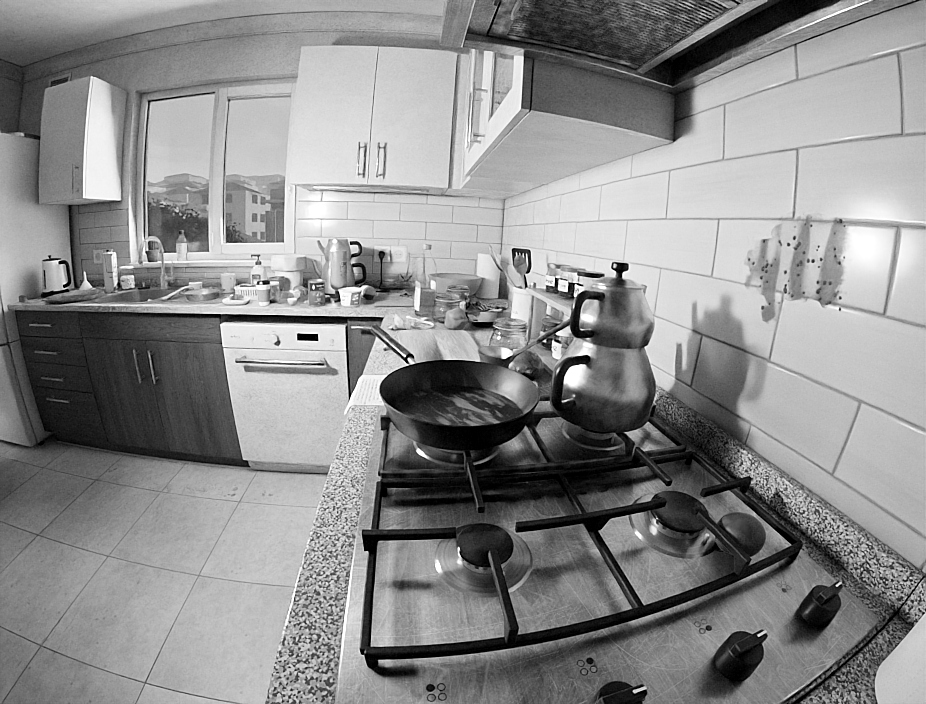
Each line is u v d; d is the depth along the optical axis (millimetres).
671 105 617
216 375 1453
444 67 1540
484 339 1154
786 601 239
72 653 500
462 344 1031
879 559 222
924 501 201
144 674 563
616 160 864
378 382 766
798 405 385
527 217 1632
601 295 505
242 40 1563
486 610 269
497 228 2105
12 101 1166
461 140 1664
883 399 268
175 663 638
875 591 214
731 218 512
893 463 245
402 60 1498
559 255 1259
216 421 1500
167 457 1553
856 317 308
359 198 1929
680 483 451
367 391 717
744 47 397
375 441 532
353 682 191
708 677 187
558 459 516
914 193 227
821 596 203
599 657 221
